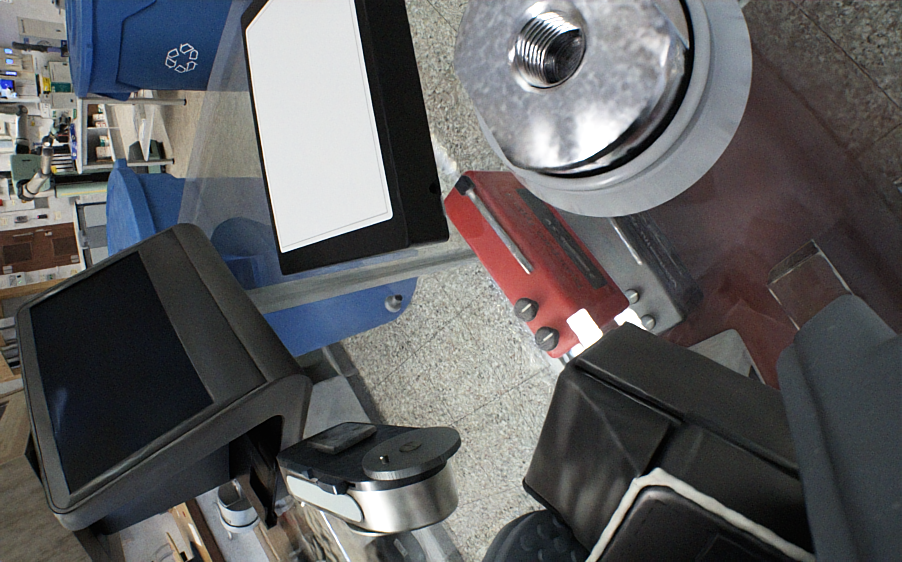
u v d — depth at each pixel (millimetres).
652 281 429
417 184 103
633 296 432
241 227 999
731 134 64
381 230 106
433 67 1276
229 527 257
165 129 3272
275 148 134
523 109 66
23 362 150
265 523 200
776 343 451
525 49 67
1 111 2528
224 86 1864
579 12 56
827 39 633
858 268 378
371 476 104
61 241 3981
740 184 448
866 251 370
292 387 168
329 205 119
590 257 333
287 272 143
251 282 1009
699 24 53
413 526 103
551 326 286
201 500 1228
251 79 138
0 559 115
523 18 62
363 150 105
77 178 3054
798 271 342
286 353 175
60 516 115
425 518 103
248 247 997
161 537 1520
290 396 171
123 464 129
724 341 257
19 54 4764
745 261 461
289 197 133
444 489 106
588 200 79
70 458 127
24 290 1627
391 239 104
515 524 74
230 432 155
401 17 103
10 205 3797
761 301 456
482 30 67
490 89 69
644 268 432
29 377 146
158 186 925
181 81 1678
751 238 451
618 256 448
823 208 393
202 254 202
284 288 440
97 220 1930
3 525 115
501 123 69
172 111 3073
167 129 3230
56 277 3777
